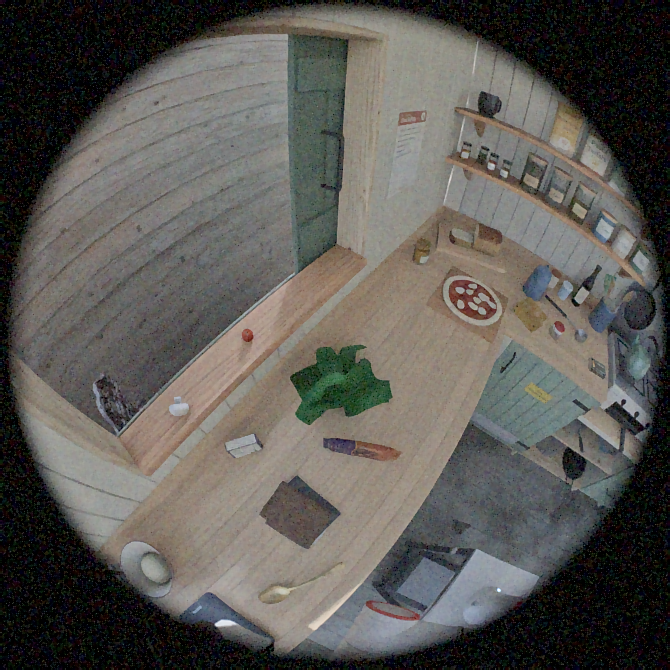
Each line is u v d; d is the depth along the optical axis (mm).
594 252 998
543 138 843
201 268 1359
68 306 785
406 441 765
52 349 769
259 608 456
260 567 534
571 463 1357
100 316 954
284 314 755
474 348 961
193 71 662
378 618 218
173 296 1295
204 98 802
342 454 739
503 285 1174
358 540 597
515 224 1250
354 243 898
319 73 452
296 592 498
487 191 1238
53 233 595
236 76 825
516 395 1228
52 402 291
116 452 435
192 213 1135
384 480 697
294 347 864
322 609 469
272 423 782
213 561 526
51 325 732
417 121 720
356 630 214
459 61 673
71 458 313
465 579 557
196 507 613
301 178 656
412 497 668
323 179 726
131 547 449
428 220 1333
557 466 1369
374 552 576
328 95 535
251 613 442
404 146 750
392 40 402
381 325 1003
